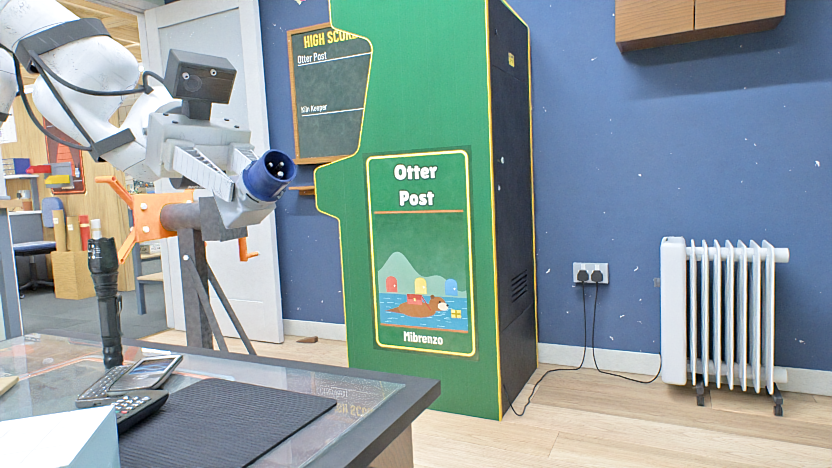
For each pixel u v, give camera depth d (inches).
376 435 21.44
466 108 73.79
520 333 86.81
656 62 86.28
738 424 72.87
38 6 24.15
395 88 78.34
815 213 79.23
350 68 111.12
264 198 20.28
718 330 76.26
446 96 74.92
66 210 204.72
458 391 79.01
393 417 22.99
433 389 26.21
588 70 90.95
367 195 82.41
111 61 25.11
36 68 23.91
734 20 74.35
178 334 132.03
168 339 128.03
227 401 24.84
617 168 90.53
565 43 92.15
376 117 80.27
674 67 85.24
